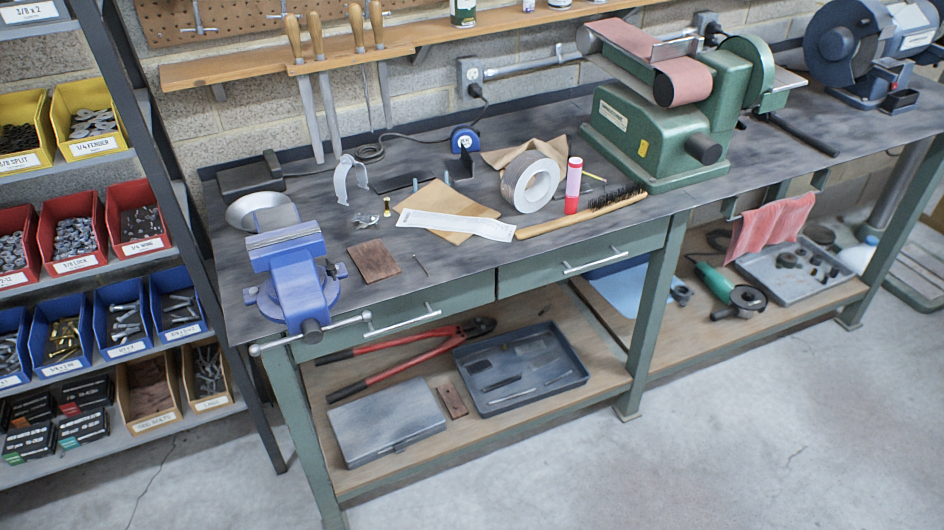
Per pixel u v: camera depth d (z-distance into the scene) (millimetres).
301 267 1053
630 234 1457
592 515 1787
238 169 1507
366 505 1829
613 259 1418
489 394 1856
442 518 1792
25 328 1423
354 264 1283
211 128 1484
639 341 1799
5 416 1640
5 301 1543
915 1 1648
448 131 1708
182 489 1883
